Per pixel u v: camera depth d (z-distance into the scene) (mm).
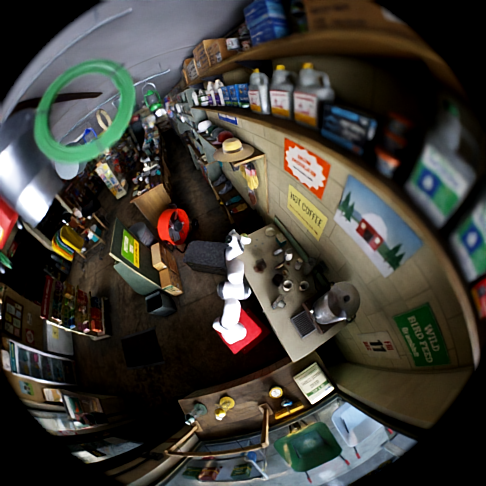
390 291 534
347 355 1136
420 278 338
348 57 198
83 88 361
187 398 1019
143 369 1654
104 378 1437
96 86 484
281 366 1216
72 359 1455
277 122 581
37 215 214
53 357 947
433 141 100
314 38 131
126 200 4597
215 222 3158
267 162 1274
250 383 1090
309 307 1115
